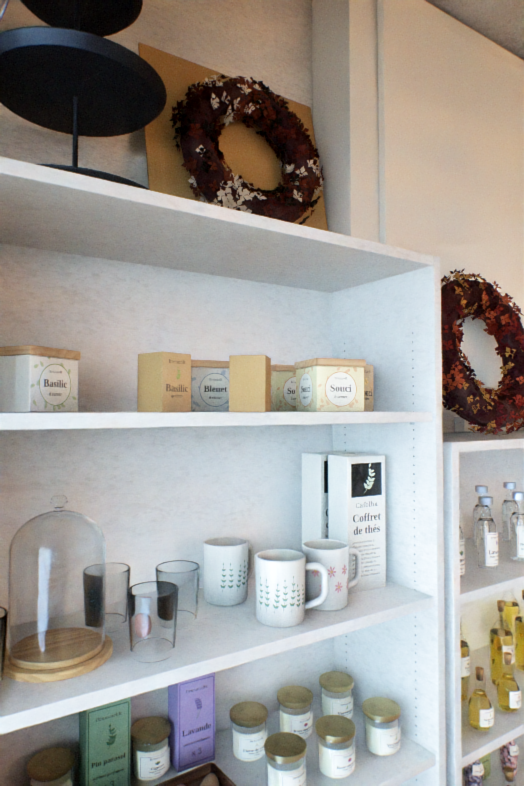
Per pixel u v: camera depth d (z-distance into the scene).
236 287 1.068
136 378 0.952
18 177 0.602
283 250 0.881
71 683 0.653
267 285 1.108
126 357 0.943
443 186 1.213
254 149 1.067
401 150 1.142
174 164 0.956
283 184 1.089
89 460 0.904
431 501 0.967
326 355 1.188
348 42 1.099
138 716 0.937
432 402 0.969
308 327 1.163
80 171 0.652
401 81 1.148
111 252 0.890
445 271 1.208
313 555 0.890
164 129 0.961
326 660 1.164
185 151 0.932
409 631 1.003
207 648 0.749
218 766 0.918
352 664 1.126
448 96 1.231
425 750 0.960
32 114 0.815
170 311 0.991
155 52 0.989
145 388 0.790
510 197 1.352
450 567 0.983
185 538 0.994
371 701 0.979
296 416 0.804
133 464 0.945
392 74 1.133
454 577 0.979
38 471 0.860
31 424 0.605
